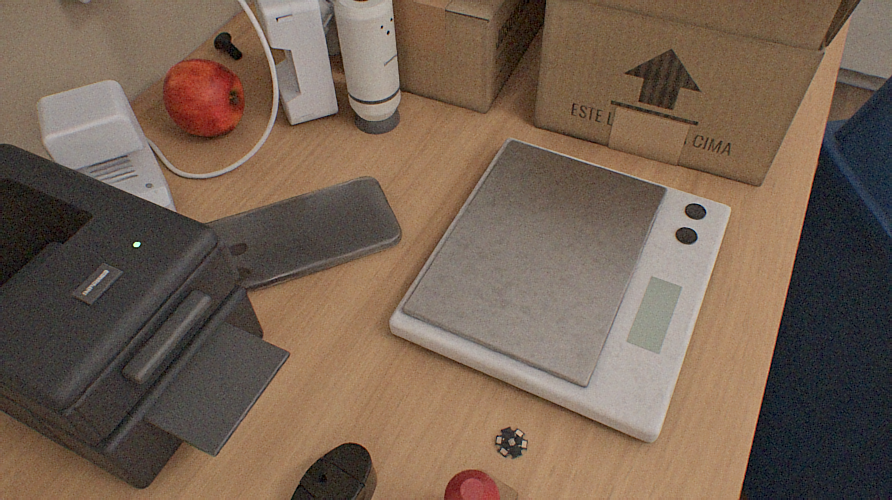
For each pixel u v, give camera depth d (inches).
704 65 20.02
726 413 17.47
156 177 20.44
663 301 18.61
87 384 13.30
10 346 13.51
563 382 17.15
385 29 21.33
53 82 22.72
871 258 32.55
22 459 17.05
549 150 22.47
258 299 19.98
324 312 19.65
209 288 15.85
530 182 21.22
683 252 19.68
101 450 14.61
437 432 17.30
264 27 21.68
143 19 25.16
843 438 36.88
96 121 17.75
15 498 16.44
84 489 16.55
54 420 14.12
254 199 22.50
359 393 18.02
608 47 20.88
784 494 44.16
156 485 16.58
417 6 22.65
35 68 21.96
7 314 13.99
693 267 19.33
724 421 17.34
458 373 18.34
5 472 16.85
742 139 21.31
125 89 25.51
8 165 16.76
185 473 16.75
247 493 16.41
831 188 34.67
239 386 15.58
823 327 37.24
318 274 20.51
